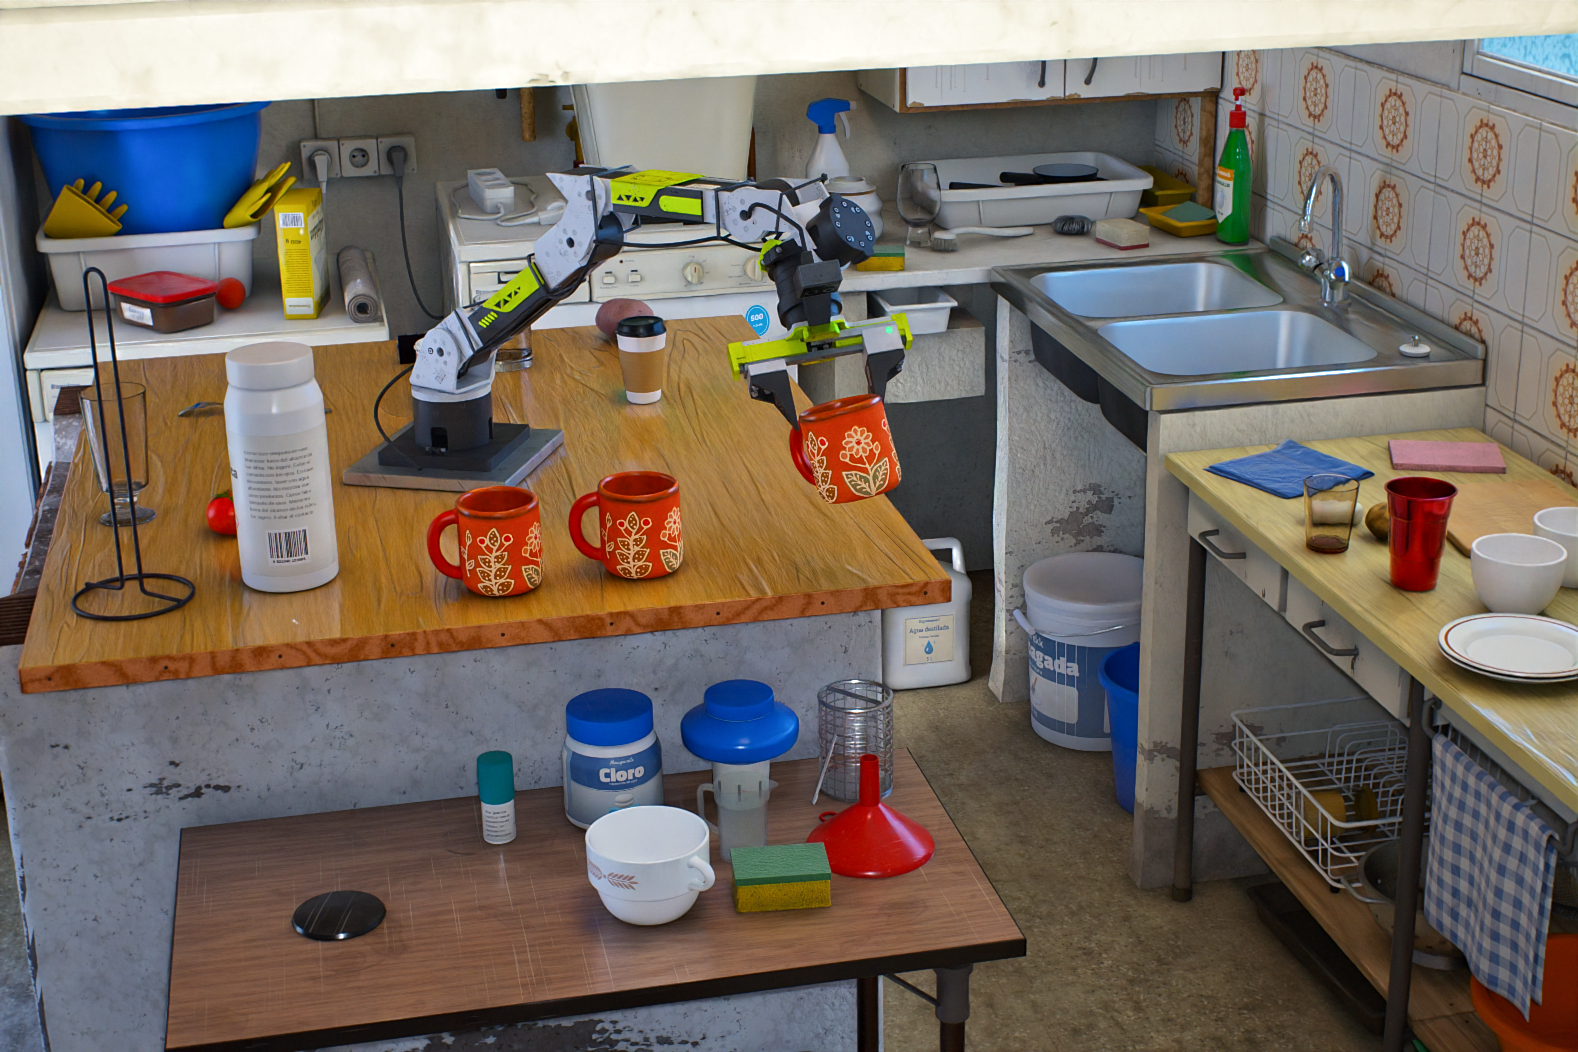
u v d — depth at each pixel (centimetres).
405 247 448.8
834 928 218.4
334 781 244.5
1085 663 411.5
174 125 386.1
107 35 54.9
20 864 240.3
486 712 245.5
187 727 238.8
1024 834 388.6
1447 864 267.9
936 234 427.2
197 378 310.9
